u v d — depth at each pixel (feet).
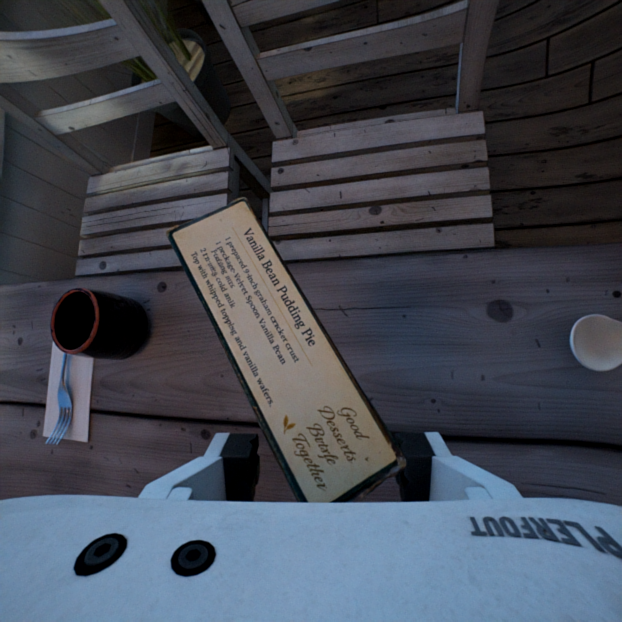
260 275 0.433
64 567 0.223
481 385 1.172
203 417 1.442
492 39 3.913
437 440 0.404
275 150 2.714
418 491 0.385
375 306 1.313
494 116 3.773
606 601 0.206
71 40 2.098
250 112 4.706
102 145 4.305
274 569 0.215
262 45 4.844
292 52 2.056
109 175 3.186
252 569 0.215
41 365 1.748
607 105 3.482
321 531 0.244
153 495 0.319
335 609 0.190
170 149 5.003
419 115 2.505
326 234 2.528
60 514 0.261
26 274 3.400
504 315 1.185
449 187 2.293
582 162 3.452
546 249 1.177
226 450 0.397
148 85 2.350
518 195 3.581
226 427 1.412
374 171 2.458
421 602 0.193
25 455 1.693
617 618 0.201
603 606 0.203
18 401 1.758
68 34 2.079
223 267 0.435
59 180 3.754
